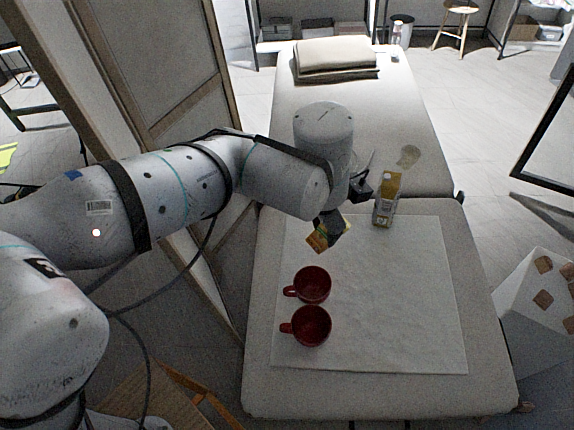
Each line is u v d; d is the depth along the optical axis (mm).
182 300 1693
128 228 311
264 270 981
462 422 1263
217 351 1524
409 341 823
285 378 796
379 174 1176
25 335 184
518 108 2439
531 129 2285
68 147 2569
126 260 321
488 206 1902
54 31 481
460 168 2099
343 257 985
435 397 740
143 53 893
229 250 1857
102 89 726
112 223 295
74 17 657
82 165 2413
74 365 227
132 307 340
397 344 822
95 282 321
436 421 1277
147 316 1652
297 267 977
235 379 1443
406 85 1502
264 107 2647
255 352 841
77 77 531
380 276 939
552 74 2628
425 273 933
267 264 991
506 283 1208
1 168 2491
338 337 845
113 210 296
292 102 1477
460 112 2445
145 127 990
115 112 784
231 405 1380
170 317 1641
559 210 1844
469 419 1266
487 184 2002
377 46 1746
